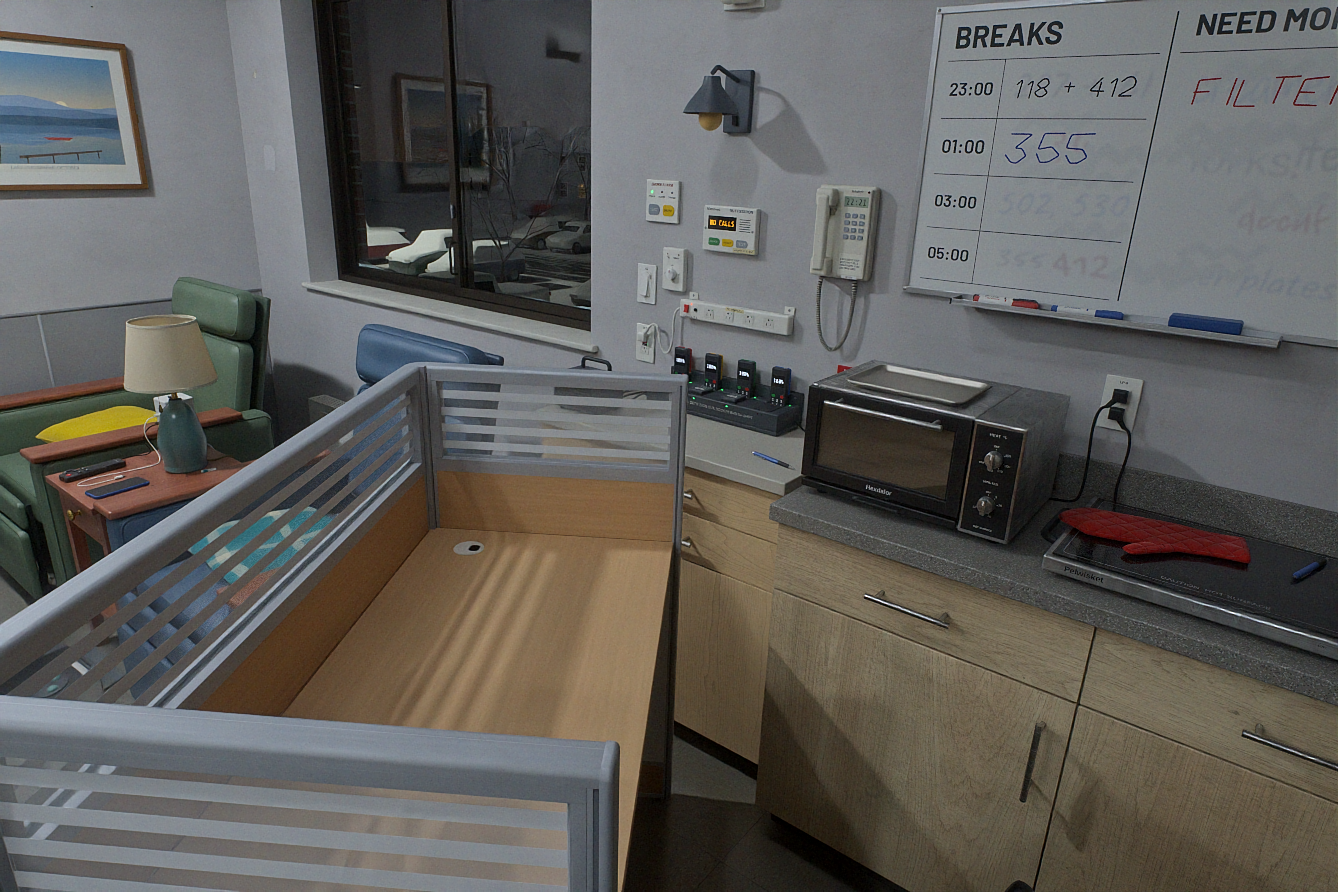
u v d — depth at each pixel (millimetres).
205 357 2492
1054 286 1747
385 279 3580
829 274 2033
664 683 2000
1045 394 1685
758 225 2158
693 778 2210
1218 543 1460
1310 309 1489
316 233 3601
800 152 2045
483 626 1515
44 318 3261
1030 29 1659
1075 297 1727
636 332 2521
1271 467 1594
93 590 861
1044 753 1496
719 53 2118
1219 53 1482
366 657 1411
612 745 656
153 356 2378
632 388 1760
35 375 3280
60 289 3281
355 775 645
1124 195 1627
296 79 3383
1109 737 1415
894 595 1611
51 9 3057
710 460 1956
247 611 1219
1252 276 1531
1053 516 1707
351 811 677
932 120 1819
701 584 2089
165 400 2628
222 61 3555
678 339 2426
